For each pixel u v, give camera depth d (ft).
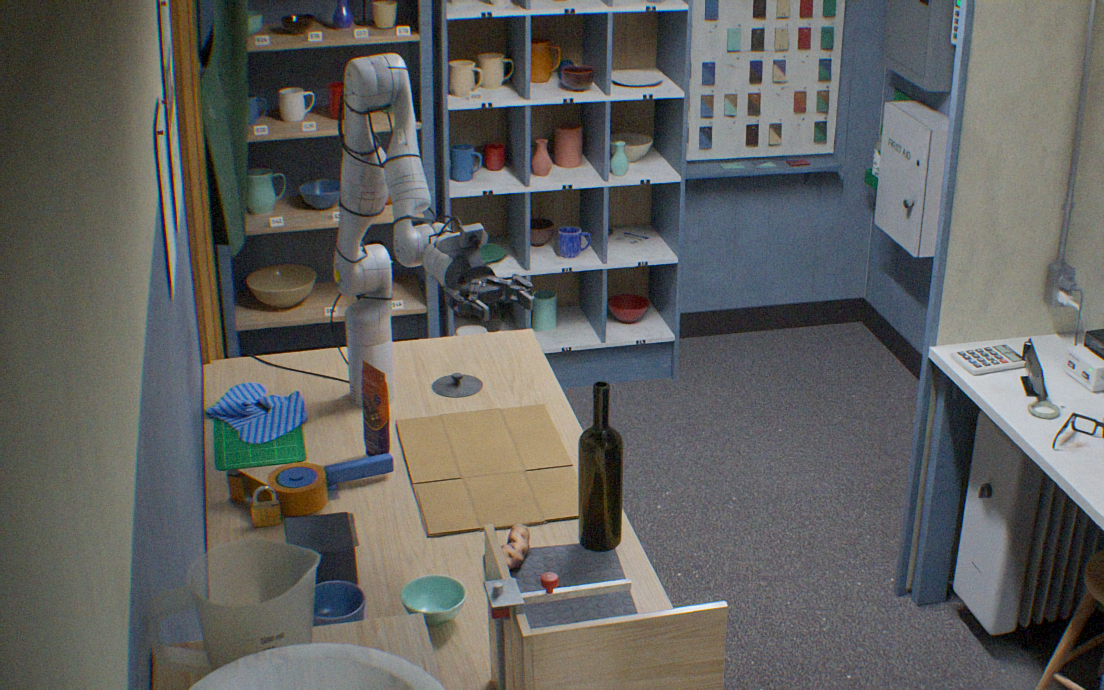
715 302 17.691
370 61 8.255
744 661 12.082
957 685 11.914
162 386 6.058
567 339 16.208
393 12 14.225
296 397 9.505
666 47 15.604
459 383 9.892
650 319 16.804
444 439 9.195
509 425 9.408
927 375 12.047
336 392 9.742
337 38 13.902
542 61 15.134
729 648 12.233
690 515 14.106
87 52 3.975
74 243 3.446
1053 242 11.885
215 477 8.653
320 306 15.331
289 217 14.742
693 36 16.020
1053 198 11.692
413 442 9.138
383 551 8.058
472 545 8.171
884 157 16.234
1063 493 11.671
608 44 14.647
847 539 13.862
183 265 8.722
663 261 15.957
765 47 16.356
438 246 7.806
